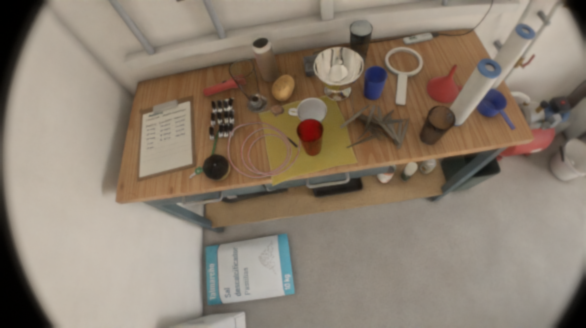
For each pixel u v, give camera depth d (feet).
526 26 2.256
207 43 3.014
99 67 3.136
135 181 2.903
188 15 2.795
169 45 3.070
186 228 4.860
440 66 3.142
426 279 4.721
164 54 3.055
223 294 4.738
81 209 2.606
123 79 3.484
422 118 2.870
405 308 4.559
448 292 4.581
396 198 4.821
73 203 2.511
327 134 2.898
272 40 3.282
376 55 3.304
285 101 3.146
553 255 4.559
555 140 5.533
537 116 4.230
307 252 5.147
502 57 2.545
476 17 3.221
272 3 2.818
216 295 4.762
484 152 3.347
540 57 4.012
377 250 5.032
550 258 4.547
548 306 4.182
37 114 2.177
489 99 2.852
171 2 2.618
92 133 2.923
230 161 2.867
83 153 2.749
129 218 3.371
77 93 2.739
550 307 4.164
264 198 5.073
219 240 5.410
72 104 2.654
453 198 5.282
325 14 2.883
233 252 5.022
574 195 4.965
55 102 2.417
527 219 4.922
